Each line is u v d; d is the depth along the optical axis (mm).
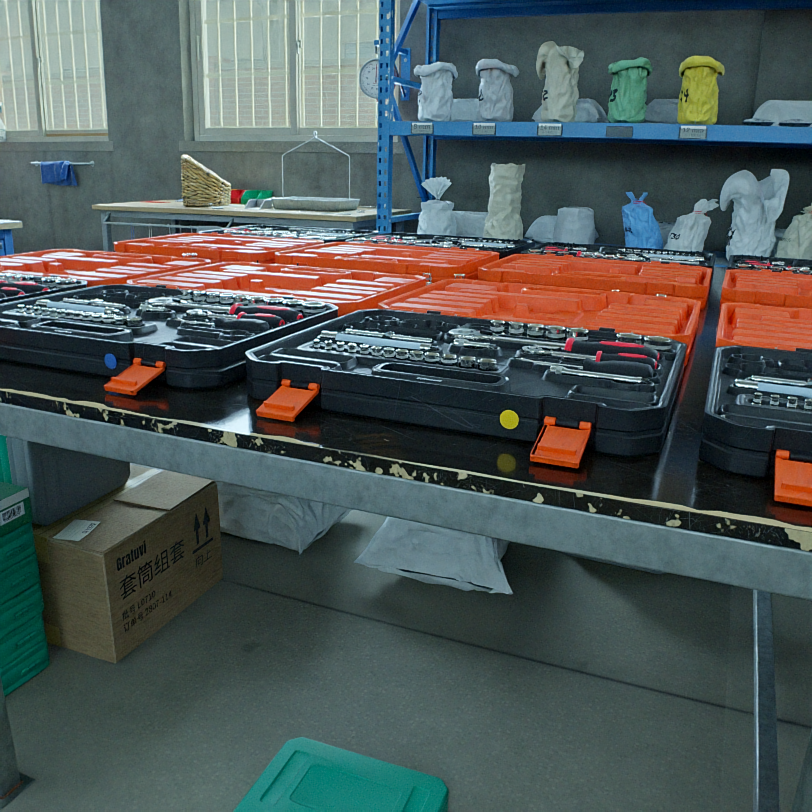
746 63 3410
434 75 3340
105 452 805
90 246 5153
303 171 4401
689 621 1780
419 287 1383
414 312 1089
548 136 3162
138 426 777
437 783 1213
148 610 1658
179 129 4645
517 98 3840
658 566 604
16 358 951
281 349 886
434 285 1338
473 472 649
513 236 3427
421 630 1730
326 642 1678
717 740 1402
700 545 586
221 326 1000
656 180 3691
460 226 3801
